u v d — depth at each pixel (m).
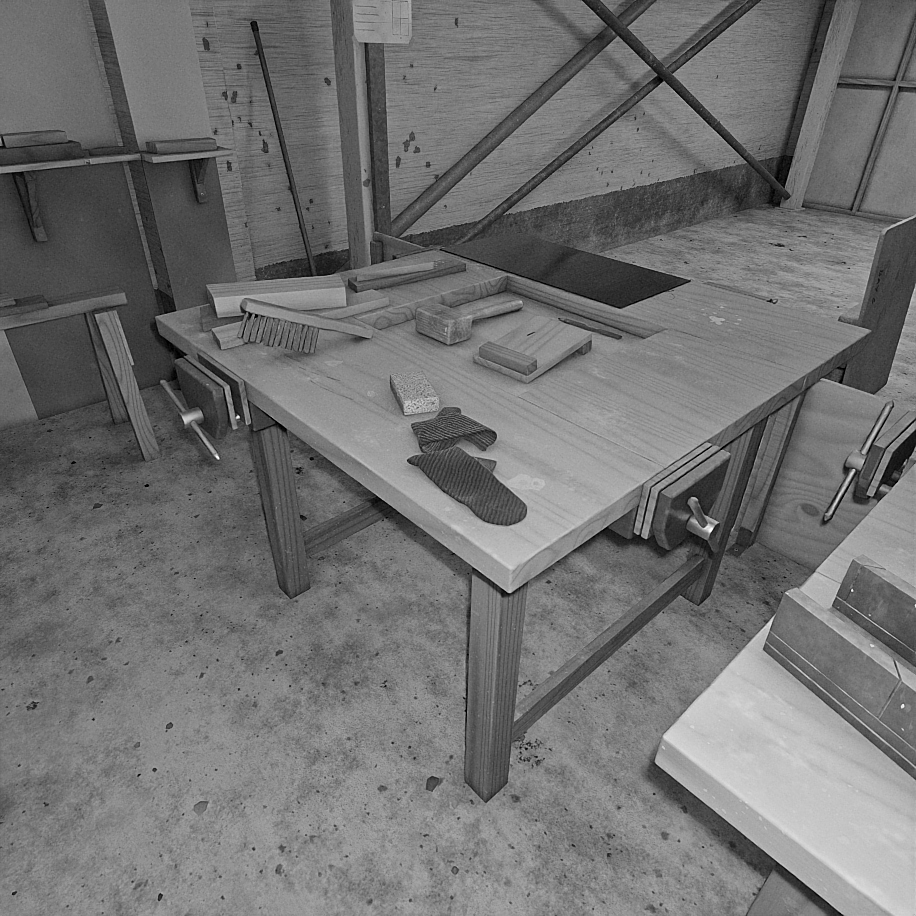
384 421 1.096
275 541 1.806
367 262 3.149
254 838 1.340
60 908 1.229
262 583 1.955
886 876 0.511
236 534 2.143
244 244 2.868
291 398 1.160
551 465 0.991
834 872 0.516
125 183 2.596
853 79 5.702
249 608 1.870
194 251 2.727
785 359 1.327
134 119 2.382
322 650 1.747
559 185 4.331
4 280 2.458
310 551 1.900
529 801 1.411
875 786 0.572
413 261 1.723
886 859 0.522
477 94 3.579
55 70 2.300
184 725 1.554
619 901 1.251
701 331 1.446
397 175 3.449
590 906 1.243
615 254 4.919
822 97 5.701
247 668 1.695
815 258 4.896
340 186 3.252
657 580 1.987
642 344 1.382
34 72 2.264
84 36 2.315
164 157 2.355
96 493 2.322
